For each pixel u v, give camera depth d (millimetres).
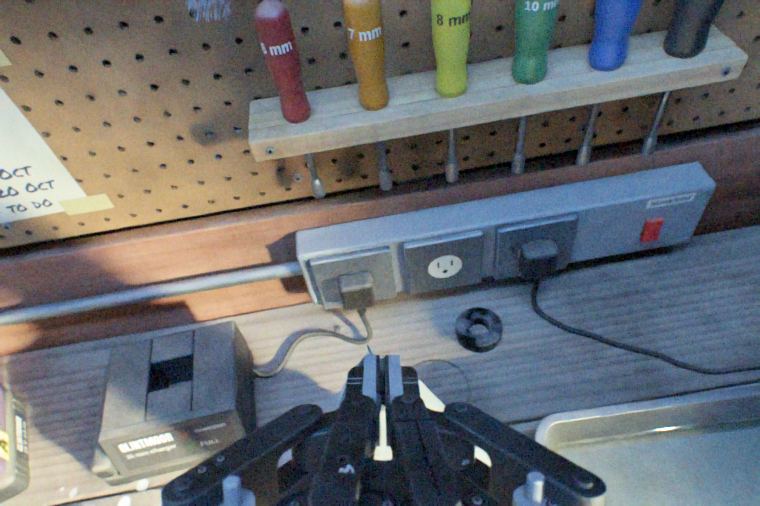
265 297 658
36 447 585
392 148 509
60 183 486
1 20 380
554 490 153
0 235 528
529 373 582
